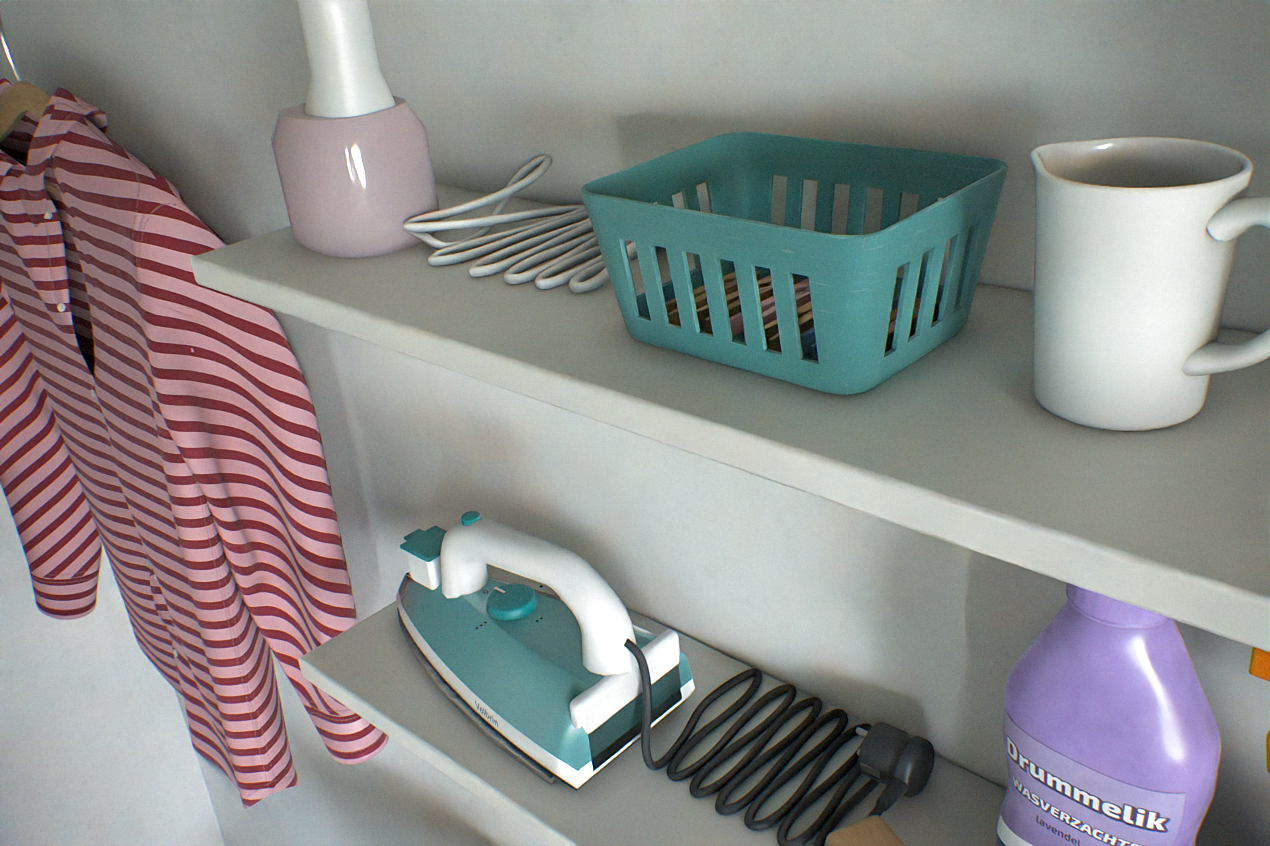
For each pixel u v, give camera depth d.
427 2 0.859
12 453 1.393
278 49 1.016
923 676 0.780
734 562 0.867
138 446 1.142
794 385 0.540
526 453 0.997
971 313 0.597
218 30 1.070
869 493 0.466
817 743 0.815
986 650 0.735
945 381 0.530
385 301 0.691
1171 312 0.446
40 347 1.266
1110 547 0.404
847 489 0.473
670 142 0.750
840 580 0.799
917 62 0.613
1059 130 0.576
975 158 0.561
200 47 1.103
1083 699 0.582
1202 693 0.574
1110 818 0.592
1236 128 0.523
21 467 1.399
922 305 0.532
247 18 1.030
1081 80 0.560
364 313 0.678
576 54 0.777
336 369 1.167
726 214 0.656
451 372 1.027
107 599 1.839
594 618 0.772
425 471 1.125
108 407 1.159
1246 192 0.440
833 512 0.778
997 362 0.543
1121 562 0.401
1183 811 0.575
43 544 1.442
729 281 0.635
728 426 0.509
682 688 0.839
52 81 1.355
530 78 0.816
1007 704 0.626
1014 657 0.722
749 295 0.526
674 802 0.778
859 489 0.468
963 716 0.770
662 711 0.827
